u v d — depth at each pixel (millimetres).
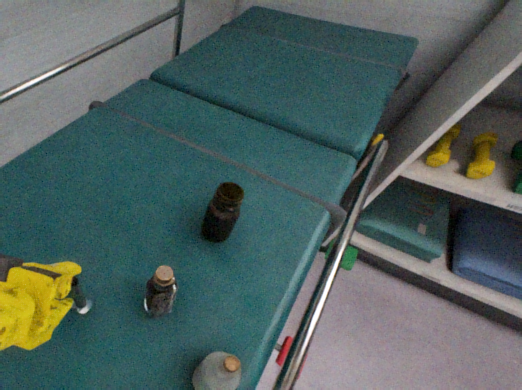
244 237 441
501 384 920
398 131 1087
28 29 583
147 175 516
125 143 568
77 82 750
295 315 1024
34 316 230
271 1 1171
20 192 483
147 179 510
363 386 897
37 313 230
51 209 463
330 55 824
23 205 467
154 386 319
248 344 348
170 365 332
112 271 401
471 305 1042
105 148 557
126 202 476
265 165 541
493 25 872
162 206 473
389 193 1137
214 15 1143
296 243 438
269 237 443
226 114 639
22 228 440
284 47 852
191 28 1055
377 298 1072
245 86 715
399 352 961
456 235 1064
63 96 736
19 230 437
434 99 923
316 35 904
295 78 744
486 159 792
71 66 589
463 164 847
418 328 1010
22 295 209
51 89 696
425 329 1009
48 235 433
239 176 521
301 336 411
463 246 1012
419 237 1017
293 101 679
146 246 427
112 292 383
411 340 985
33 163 526
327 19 1113
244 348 345
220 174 523
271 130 608
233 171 529
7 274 234
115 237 435
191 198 486
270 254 425
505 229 1043
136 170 522
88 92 799
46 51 636
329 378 906
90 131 588
